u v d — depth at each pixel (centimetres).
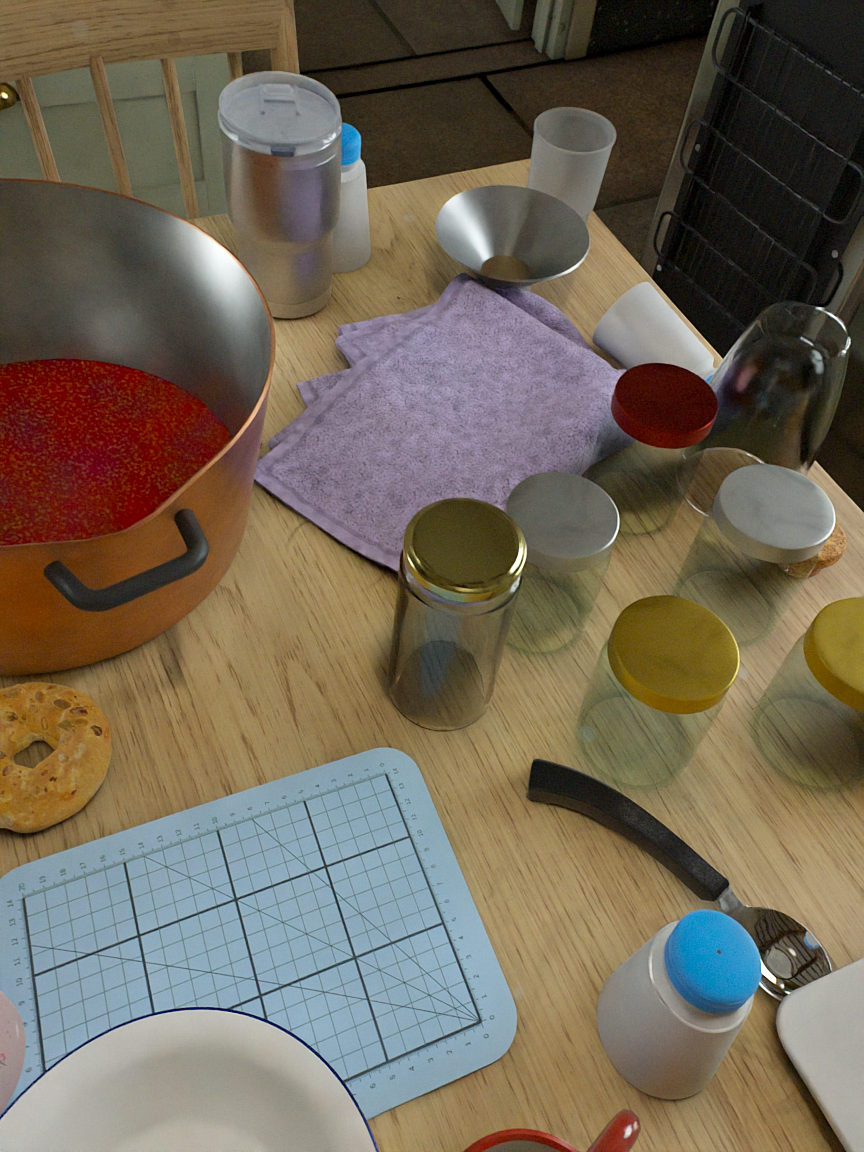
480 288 84.5
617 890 58.8
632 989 50.0
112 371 78.1
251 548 71.6
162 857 57.5
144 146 185.4
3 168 178.7
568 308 91.1
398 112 255.8
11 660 61.8
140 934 55.0
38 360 78.0
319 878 57.4
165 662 65.4
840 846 61.7
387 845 58.9
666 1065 50.0
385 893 57.2
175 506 54.9
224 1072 49.1
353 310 88.5
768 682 68.4
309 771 61.3
